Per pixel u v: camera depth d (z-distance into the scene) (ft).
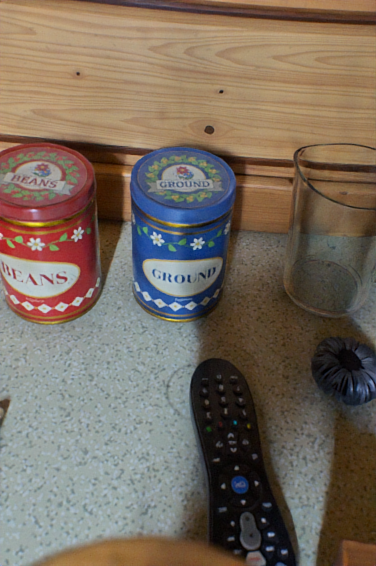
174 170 1.706
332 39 1.800
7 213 1.550
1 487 1.450
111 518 1.412
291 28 1.791
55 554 0.461
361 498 1.491
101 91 1.933
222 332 1.839
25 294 1.740
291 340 1.835
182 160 1.744
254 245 2.144
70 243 1.644
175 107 1.956
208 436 1.489
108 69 1.885
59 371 1.696
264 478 1.422
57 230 1.592
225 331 1.843
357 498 1.490
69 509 1.421
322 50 1.821
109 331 1.812
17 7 1.783
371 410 1.674
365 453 1.578
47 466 1.493
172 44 1.825
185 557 0.462
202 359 1.759
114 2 1.800
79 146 2.117
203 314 1.870
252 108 1.947
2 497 1.434
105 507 1.429
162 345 1.786
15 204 1.547
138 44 1.830
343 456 1.567
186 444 1.558
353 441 1.601
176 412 1.624
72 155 1.721
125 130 2.018
